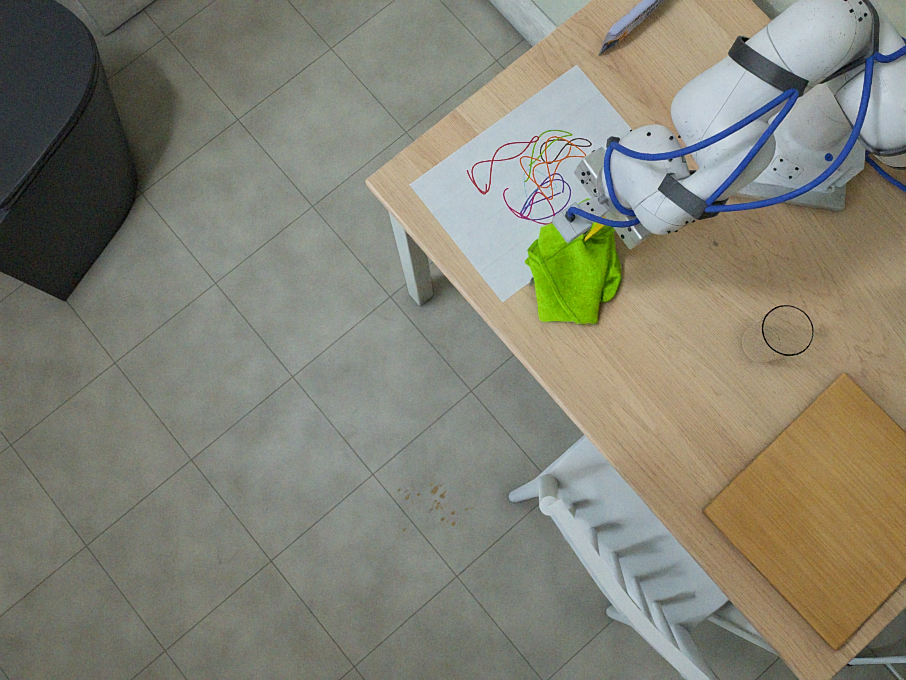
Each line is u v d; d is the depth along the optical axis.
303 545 1.902
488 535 1.907
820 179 0.810
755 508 1.177
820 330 1.240
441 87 2.109
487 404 1.962
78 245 1.910
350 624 1.871
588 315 1.215
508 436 1.948
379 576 1.890
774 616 1.165
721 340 1.237
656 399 1.221
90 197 1.839
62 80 1.630
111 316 2.000
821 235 1.267
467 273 1.256
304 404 1.961
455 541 1.904
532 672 1.852
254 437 1.947
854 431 1.197
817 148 1.181
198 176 2.065
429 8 2.149
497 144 1.293
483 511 1.916
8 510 1.916
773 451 1.191
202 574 1.890
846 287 1.252
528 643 1.864
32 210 1.673
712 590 1.446
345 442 1.945
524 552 1.900
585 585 1.886
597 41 1.325
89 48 1.642
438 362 1.980
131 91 2.106
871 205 1.276
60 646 1.862
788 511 1.176
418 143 1.294
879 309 1.246
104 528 1.909
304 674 1.851
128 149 1.959
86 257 1.974
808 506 1.177
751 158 0.842
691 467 1.203
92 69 1.636
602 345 1.236
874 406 1.203
